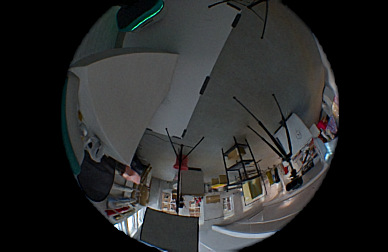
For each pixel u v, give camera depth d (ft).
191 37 1.882
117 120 0.550
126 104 0.659
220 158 6.649
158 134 4.466
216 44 2.033
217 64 2.448
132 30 1.063
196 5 1.091
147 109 1.342
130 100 0.718
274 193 16.289
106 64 0.239
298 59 1.641
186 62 2.384
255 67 2.419
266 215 5.121
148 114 1.465
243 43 1.932
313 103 3.200
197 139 4.770
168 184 14.478
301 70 1.943
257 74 2.577
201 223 8.299
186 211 10.407
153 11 0.757
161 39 1.818
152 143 5.070
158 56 0.970
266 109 3.603
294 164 19.698
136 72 0.646
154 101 1.625
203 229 6.684
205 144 5.123
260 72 2.514
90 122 0.303
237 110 3.602
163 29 1.600
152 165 8.184
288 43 1.366
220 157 6.511
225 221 8.978
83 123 0.311
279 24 0.906
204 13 1.326
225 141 5.027
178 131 4.309
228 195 15.928
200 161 6.857
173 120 3.840
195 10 1.239
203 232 5.471
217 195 15.403
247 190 5.456
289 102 3.306
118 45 1.487
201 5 1.094
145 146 5.380
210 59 2.345
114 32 0.905
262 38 1.620
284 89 2.844
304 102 3.231
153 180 13.723
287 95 3.035
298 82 2.439
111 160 1.345
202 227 7.214
